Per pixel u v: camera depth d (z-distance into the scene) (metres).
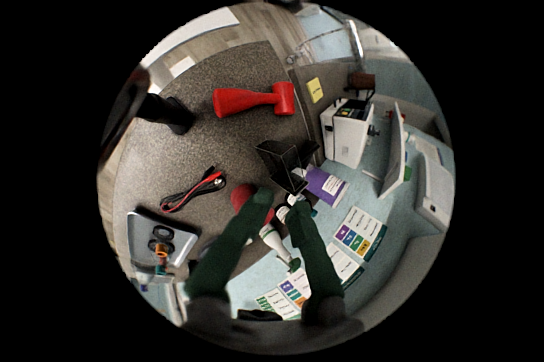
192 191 0.151
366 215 0.275
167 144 0.095
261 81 0.139
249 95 0.115
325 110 0.298
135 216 0.063
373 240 0.208
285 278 0.276
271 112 0.193
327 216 0.365
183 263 0.195
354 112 0.218
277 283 0.270
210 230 0.233
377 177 0.311
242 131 0.178
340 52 0.888
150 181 0.088
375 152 0.379
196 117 0.111
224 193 0.217
